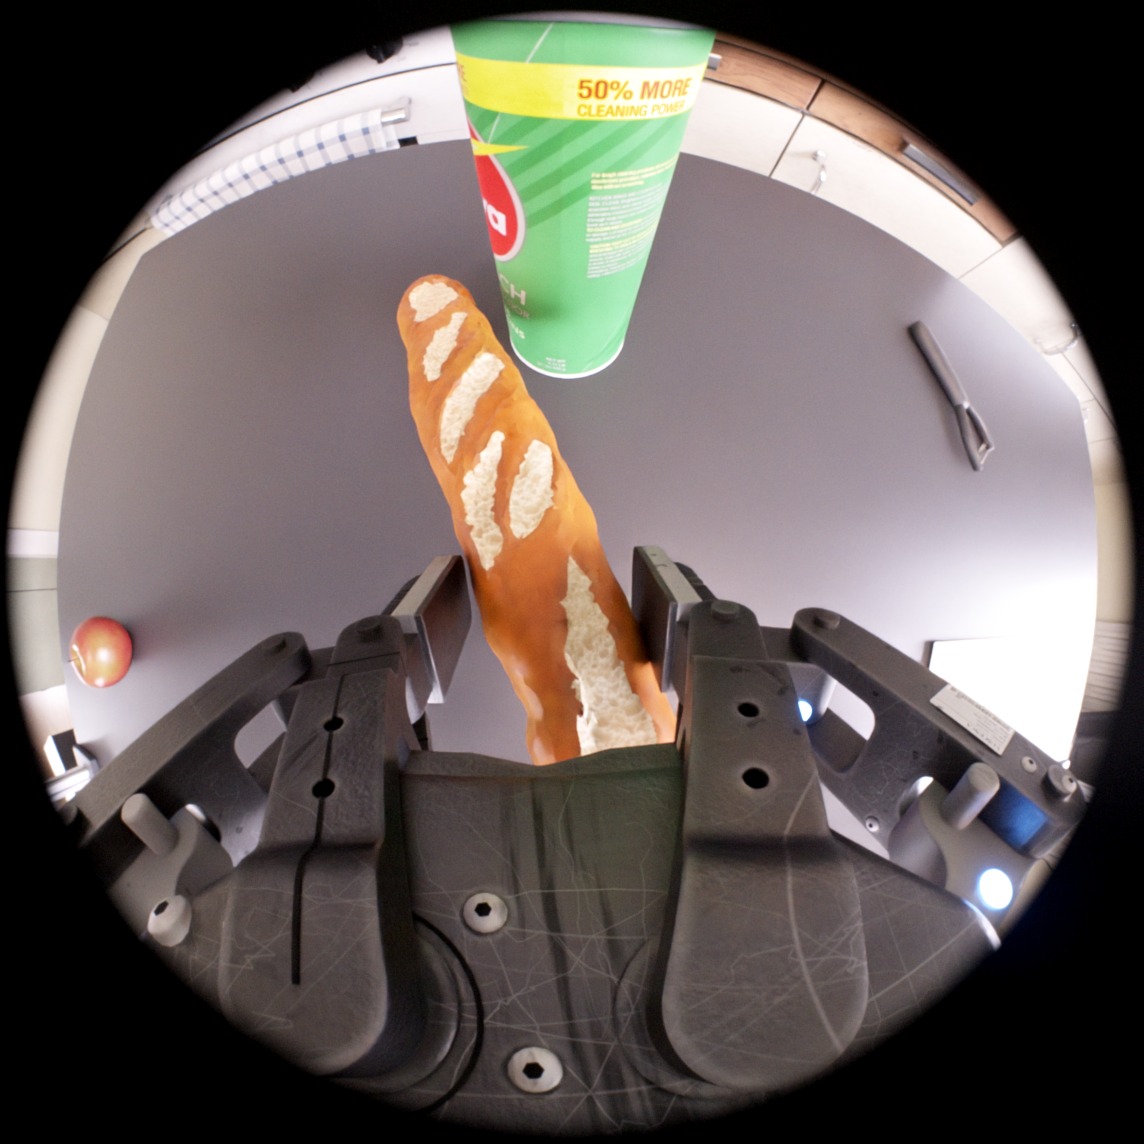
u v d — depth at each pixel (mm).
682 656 69
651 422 198
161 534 188
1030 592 214
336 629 196
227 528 191
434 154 187
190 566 190
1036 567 214
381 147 228
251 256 184
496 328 194
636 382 198
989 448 202
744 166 286
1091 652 563
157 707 191
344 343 191
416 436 195
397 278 191
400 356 193
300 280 188
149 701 190
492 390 112
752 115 201
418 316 134
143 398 183
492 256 193
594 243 95
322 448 193
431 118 230
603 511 199
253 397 189
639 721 83
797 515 202
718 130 239
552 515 97
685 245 196
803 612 62
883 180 215
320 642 195
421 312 137
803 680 58
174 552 189
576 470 198
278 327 188
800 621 60
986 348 207
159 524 188
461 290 139
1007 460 210
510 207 83
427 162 187
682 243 196
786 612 203
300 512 193
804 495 202
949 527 207
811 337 200
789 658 58
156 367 183
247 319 187
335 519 194
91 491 182
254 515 192
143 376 182
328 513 194
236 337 187
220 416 189
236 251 183
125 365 180
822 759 53
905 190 211
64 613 182
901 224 271
